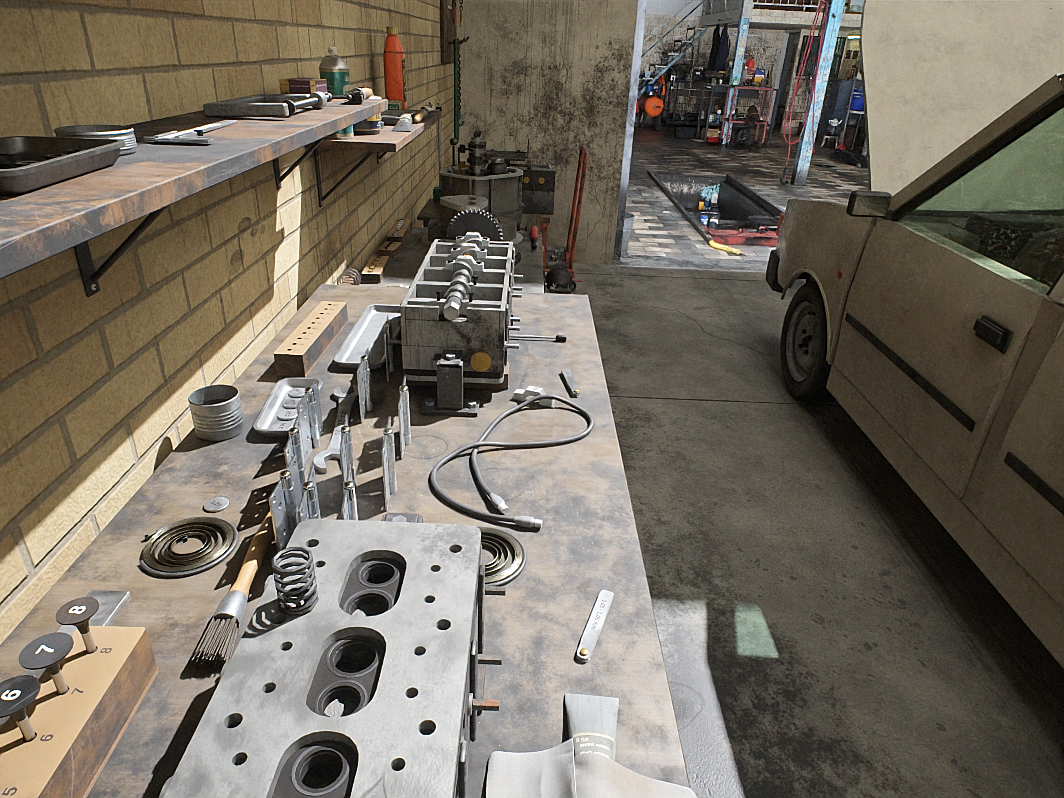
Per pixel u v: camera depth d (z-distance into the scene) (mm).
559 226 4910
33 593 737
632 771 552
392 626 512
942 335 2023
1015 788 1508
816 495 2491
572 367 1278
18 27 682
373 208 2282
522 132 4618
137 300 914
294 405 1088
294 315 1456
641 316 4087
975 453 1863
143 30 901
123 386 890
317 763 435
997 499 1766
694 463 2651
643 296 4420
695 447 2759
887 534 2303
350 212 1990
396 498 892
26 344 712
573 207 4628
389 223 2555
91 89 800
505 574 764
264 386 1158
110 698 557
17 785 479
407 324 1088
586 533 844
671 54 13591
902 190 2355
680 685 1720
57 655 523
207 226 1105
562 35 4347
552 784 543
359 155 2067
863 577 2106
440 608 530
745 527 2306
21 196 490
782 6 11222
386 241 2239
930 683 1756
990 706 1700
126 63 867
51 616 690
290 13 1438
